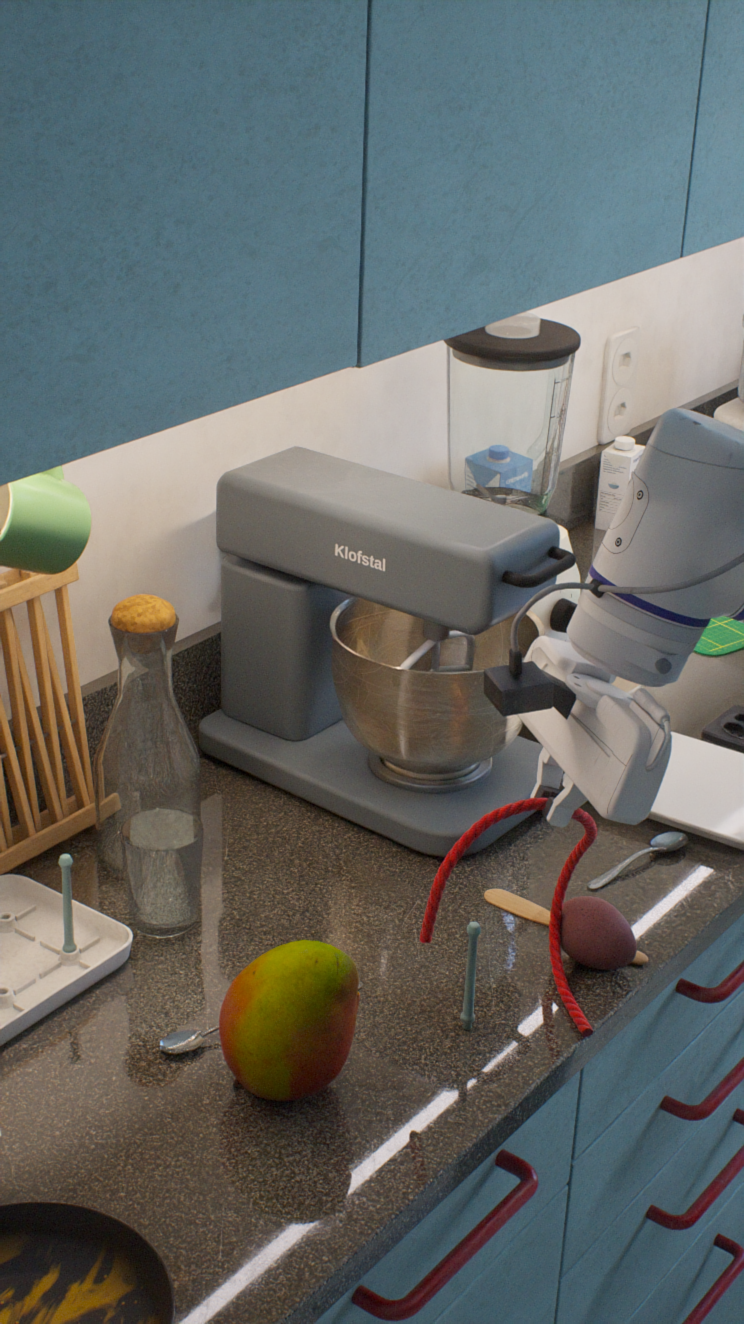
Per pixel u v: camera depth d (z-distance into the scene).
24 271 1.136
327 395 2.021
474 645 1.836
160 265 1.234
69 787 1.826
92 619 1.811
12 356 1.148
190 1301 1.218
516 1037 1.492
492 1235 1.391
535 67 1.537
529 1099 1.435
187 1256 1.255
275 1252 1.262
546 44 1.540
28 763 1.699
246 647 1.859
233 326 1.315
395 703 1.703
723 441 1.292
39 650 1.686
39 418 1.183
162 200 1.218
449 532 1.671
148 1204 1.300
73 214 1.156
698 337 2.742
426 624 1.765
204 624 1.961
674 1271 1.942
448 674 1.679
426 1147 1.366
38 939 1.589
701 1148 1.894
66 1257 1.236
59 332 1.176
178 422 1.296
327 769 1.818
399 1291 1.389
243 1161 1.345
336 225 1.378
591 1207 1.678
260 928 1.622
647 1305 1.900
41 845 1.701
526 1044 1.484
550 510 2.479
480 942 1.614
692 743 1.927
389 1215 1.299
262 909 1.650
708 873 1.733
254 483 1.779
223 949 1.590
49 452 1.200
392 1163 1.348
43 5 1.087
